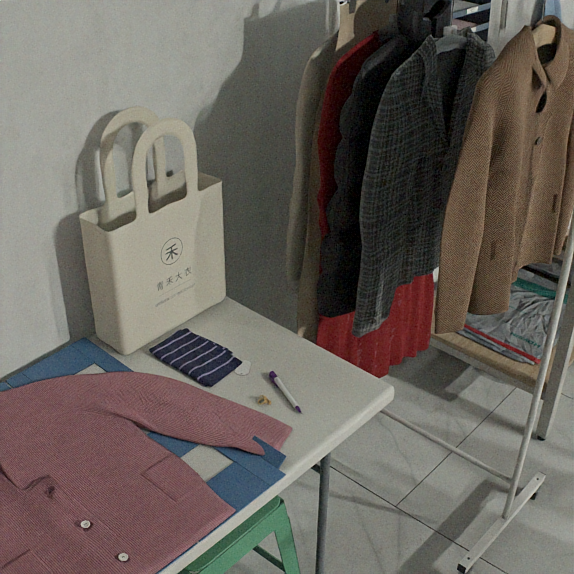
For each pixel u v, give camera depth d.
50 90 1.483
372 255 1.724
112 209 1.660
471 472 2.432
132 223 1.578
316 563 1.944
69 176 1.600
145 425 1.507
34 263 1.615
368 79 1.612
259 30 1.845
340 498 2.351
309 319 2.001
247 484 1.401
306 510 2.312
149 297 1.693
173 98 1.730
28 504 1.332
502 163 1.522
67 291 1.712
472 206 1.510
